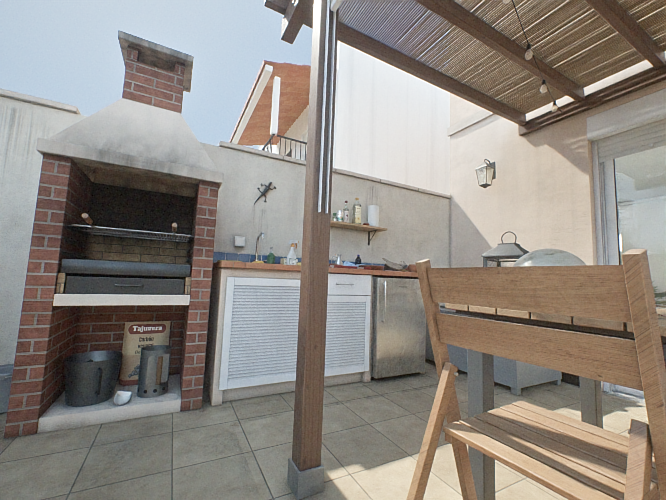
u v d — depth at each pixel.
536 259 0.826
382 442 1.499
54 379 1.629
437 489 1.172
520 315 0.867
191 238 1.951
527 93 2.678
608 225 2.525
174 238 2.021
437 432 0.721
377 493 1.137
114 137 1.732
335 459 1.342
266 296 2.032
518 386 2.223
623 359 0.468
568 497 0.503
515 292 0.588
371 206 3.076
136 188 2.149
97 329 1.990
